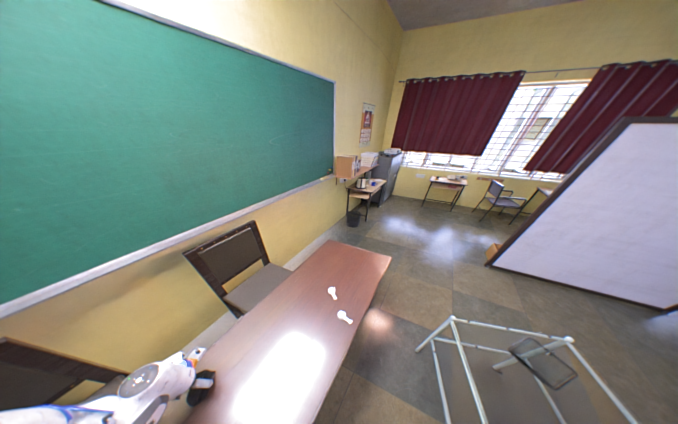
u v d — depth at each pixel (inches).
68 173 27.02
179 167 38.40
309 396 24.64
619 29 82.75
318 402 24.13
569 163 111.20
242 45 41.07
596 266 69.92
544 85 104.54
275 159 59.99
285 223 78.04
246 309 50.76
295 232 87.32
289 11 47.49
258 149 53.19
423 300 72.21
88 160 28.15
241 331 32.16
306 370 27.23
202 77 36.44
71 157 26.76
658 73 82.73
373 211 145.00
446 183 135.73
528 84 106.84
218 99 40.14
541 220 68.94
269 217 68.25
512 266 84.49
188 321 54.12
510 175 135.51
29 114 23.04
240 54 40.73
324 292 39.82
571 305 71.13
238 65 41.16
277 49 48.30
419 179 160.59
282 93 53.50
